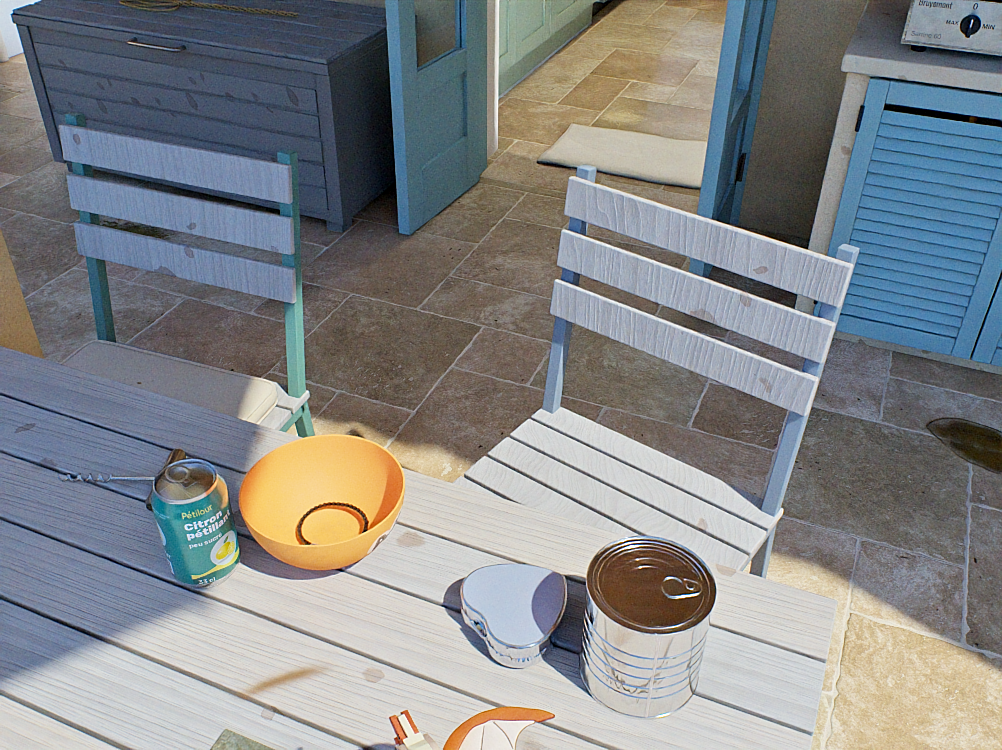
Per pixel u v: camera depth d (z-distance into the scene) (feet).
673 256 9.627
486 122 10.949
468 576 2.828
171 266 5.088
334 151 9.296
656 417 7.521
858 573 6.228
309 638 2.772
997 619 5.937
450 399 7.674
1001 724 5.336
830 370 8.063
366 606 2.870
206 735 2.515
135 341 8.285
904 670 5.620
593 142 11.901
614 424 7.445
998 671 5.622
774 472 4.438
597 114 12.744
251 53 9.027
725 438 7.329
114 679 2.651
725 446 7.247
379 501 3.109
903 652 5.724
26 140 11.803
